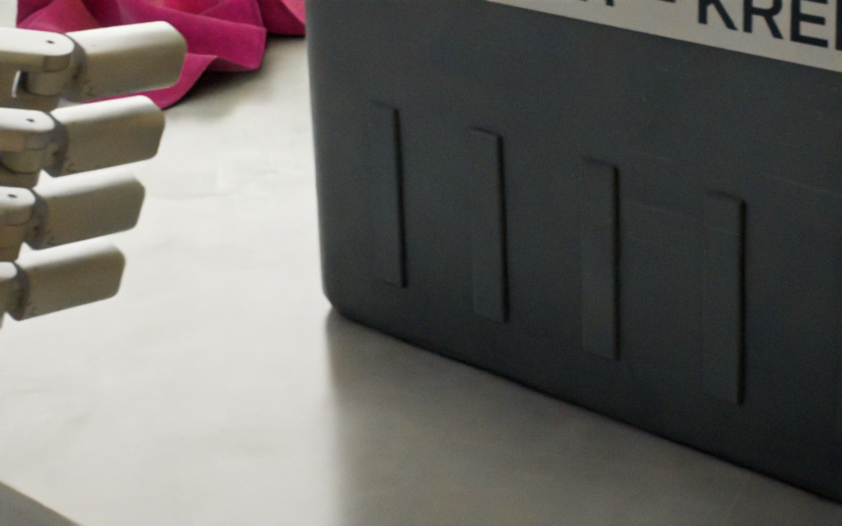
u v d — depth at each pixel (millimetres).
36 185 425
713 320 493
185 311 614
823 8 448
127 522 491
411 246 569
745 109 471
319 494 500
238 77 852
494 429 530
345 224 587
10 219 425
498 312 547
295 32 907
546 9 508
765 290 481
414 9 543
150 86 431
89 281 452
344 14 564
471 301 556
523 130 525
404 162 562
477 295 552
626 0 488
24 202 427
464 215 550
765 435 492
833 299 467
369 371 568
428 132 552
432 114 549
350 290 593
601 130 506
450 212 553
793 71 459
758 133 470
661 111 490
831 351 471
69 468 519
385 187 568
